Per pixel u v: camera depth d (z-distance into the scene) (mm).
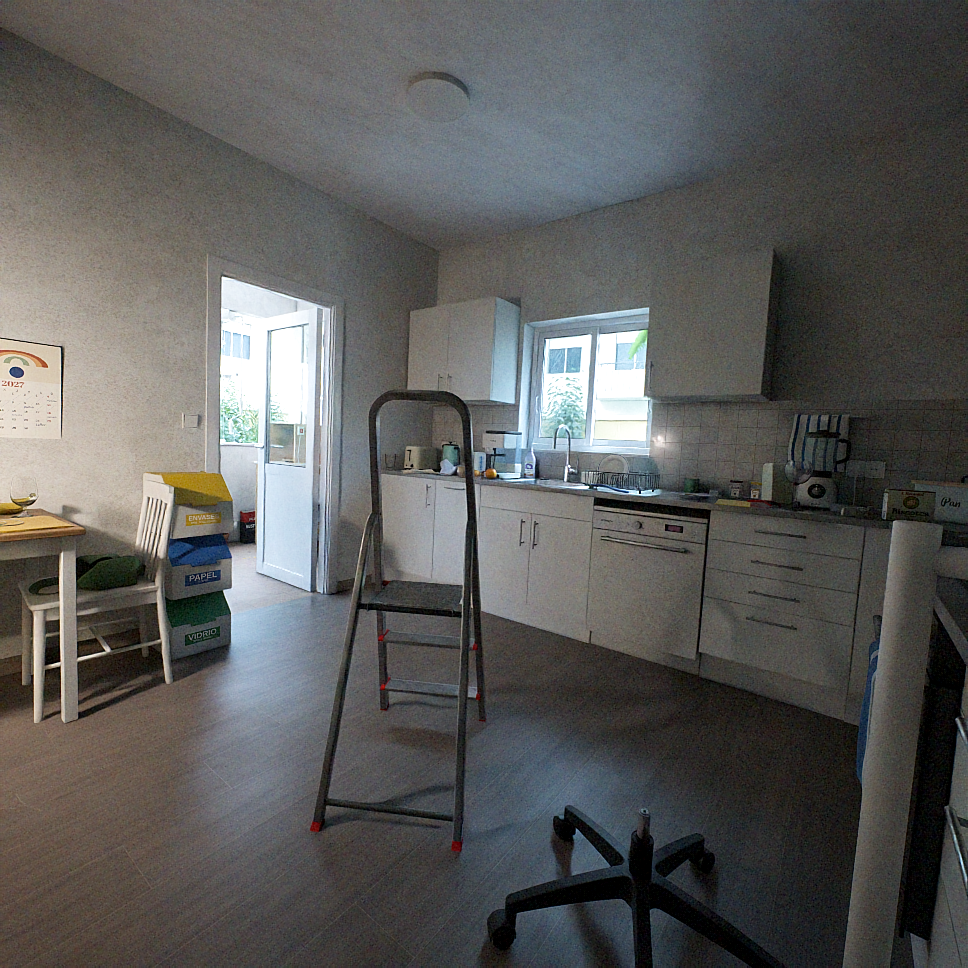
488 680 2361
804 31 1855
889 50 1920
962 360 2262
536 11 1828
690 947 1124
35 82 2110
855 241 2485
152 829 1382
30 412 2183
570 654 2706
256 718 1950
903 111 2248
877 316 2441
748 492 2803
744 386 2512
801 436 2600
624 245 3202
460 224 3640
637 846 1111
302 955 1066
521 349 3699
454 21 1889
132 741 1767
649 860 1108
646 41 1937
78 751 1698
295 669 2376
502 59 2064
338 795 1551
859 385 2492
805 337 2624
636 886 1091
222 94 2359
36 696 1842
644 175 2877
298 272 3159
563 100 2290
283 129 2609
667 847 1225
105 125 2313
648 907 1049
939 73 2019
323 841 1371
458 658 2587
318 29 1956
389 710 2056
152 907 1156
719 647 2387
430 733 1907
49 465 2255
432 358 3800
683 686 2395
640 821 1117
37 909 1137
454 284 4073
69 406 2295
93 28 2001
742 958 1012
